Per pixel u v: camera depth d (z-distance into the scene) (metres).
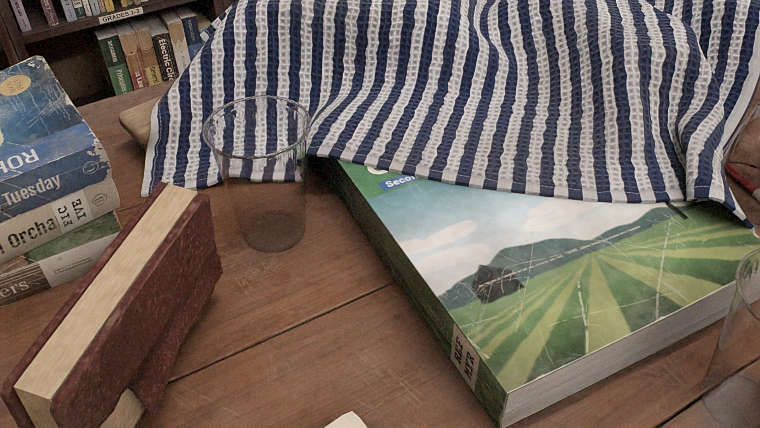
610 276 0.410
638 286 0.404
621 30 0.520
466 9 0.575
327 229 0.501
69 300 0.323
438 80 0.565
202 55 0.557
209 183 0.535
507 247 0.430
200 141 0.569
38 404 0.292
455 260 0.422
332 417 0.384
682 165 0.484
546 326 0.382
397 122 0.530
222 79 0.567
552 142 0.507
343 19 0.564
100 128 0.603
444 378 0.403
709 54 0.578
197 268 0.402
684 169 0.480
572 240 0.434
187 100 0.555
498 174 0.480
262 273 0.468
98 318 0.317
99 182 0.458
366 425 0.380
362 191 0.472
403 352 0.418
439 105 0.547
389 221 0.449
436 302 0.404
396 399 0.393
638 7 0.552
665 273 0.411
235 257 0.480
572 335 0.377
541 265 0.418
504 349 0.371
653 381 0.399
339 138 0.514
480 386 0.381
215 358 0.415
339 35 0.570
